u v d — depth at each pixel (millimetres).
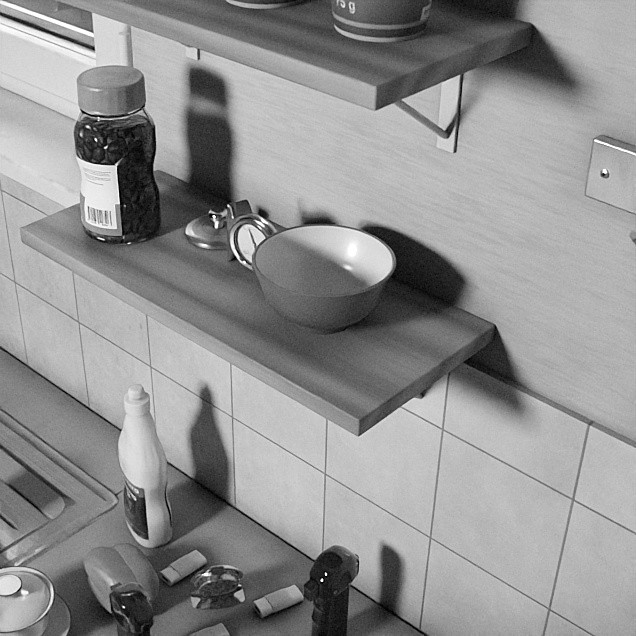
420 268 1028
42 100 1436
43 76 1371
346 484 1234
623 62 797
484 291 986
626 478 950
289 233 1004
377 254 991
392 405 905
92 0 886
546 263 925
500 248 952
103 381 1523
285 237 1003
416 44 789
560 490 1011
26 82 1405
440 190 972
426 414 1094
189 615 1267
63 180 1262
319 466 1255
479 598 1156
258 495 1370
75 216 1148
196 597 1290
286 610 1277
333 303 917
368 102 728
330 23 824
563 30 821
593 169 840
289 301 926
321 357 945
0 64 1429
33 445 1509
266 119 1088
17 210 1492
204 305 1010
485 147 918
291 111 1059
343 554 1165
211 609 1275
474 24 830
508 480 1053
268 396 1267
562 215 893
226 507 1420
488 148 916
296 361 940
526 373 991
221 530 1385
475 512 1104
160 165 1239
